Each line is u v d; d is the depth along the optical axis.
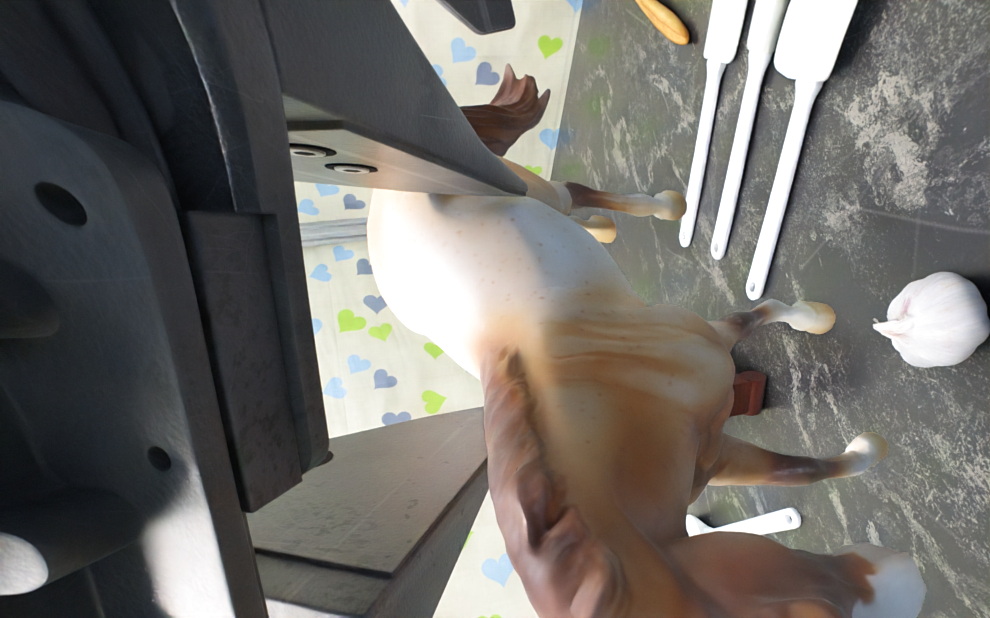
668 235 0.591
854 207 0.347
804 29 0.343
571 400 0.093
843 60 0.335
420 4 0.651
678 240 0.572
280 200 0.050
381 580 0.079
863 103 0.326
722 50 0.431
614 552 0.065
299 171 0.090
